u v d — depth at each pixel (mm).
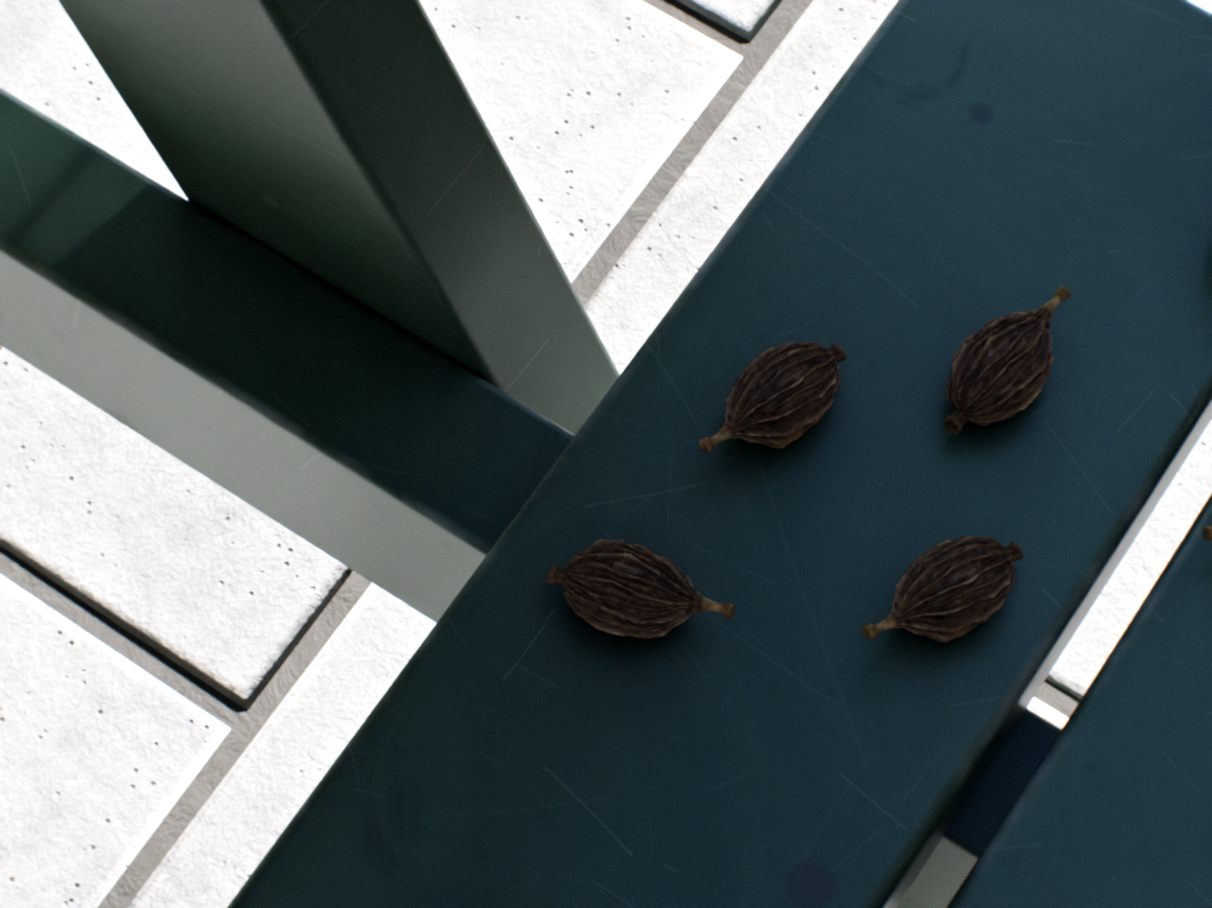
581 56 1299
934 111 788
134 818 1160
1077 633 1191
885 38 797
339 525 831
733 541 739
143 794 1165
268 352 799
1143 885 702
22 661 1187
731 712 721
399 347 800
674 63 1297
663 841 708
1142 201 777
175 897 1148
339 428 790
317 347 800
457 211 767
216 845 1156
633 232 1266
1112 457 747
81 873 1151
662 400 754
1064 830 708
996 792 749
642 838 708
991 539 725
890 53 795
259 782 1167
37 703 1180
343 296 807
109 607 1196
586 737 718
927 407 753
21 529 1210
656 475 746
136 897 1149
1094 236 773
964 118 787
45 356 868
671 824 709
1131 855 705
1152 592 734
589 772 715
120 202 818
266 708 1181
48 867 1152
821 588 733
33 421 1230
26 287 827
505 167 777
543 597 733
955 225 774
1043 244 772
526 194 1271
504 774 714
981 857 707
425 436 789
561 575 725
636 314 1250
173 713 1178
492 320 792
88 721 1177
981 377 736
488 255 782
